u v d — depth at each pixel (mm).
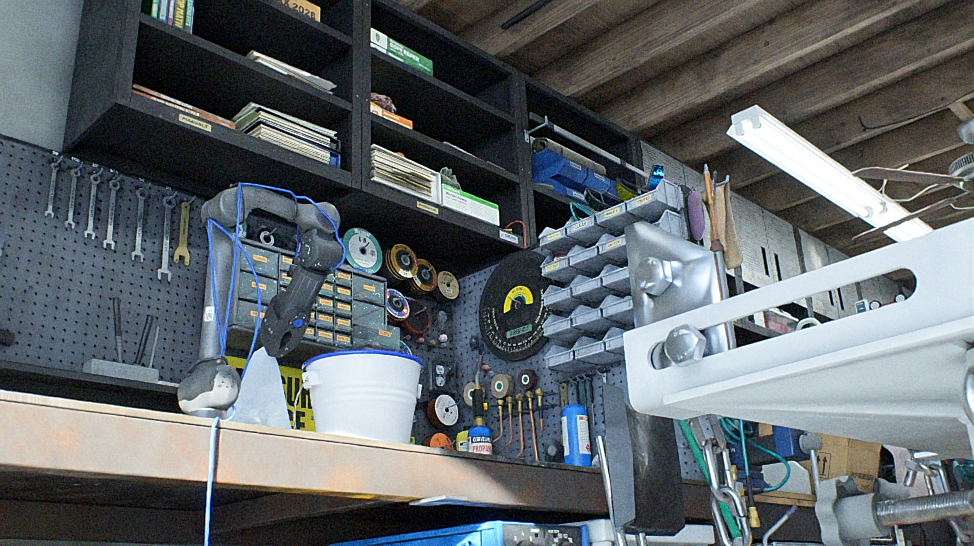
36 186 2176
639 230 434
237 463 1302
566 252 2647
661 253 421
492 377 2896
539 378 2753
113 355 2197
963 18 3261
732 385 360
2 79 2208
